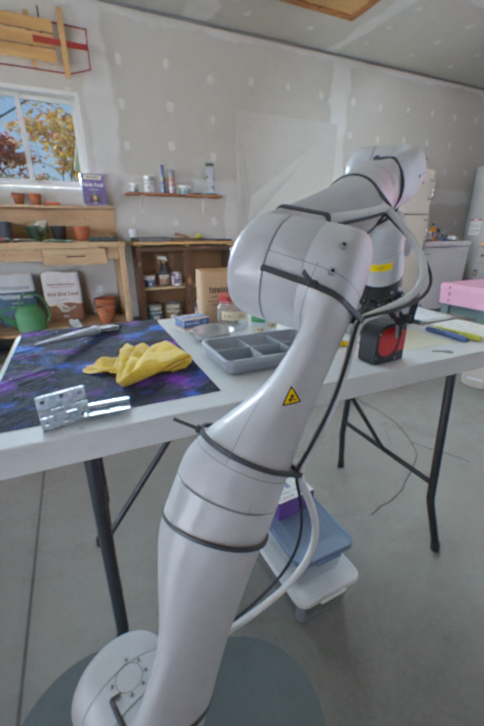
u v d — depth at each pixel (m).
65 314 3.172
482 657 0.891
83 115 2.923
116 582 0.711
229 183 3.588
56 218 3.064
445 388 1.004
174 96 3.142
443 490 1.458
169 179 3.247
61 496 1.425
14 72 2.667
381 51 3.531
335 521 1.009
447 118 4.417
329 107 3.752
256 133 3.528
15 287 2.938
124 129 3.071
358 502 1.394
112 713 0.290
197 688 0.283
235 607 0.294
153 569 1.121
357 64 3.722
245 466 0.266
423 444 1.768
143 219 3.371
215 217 3.644
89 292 3.389
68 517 1.322
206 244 3.583
